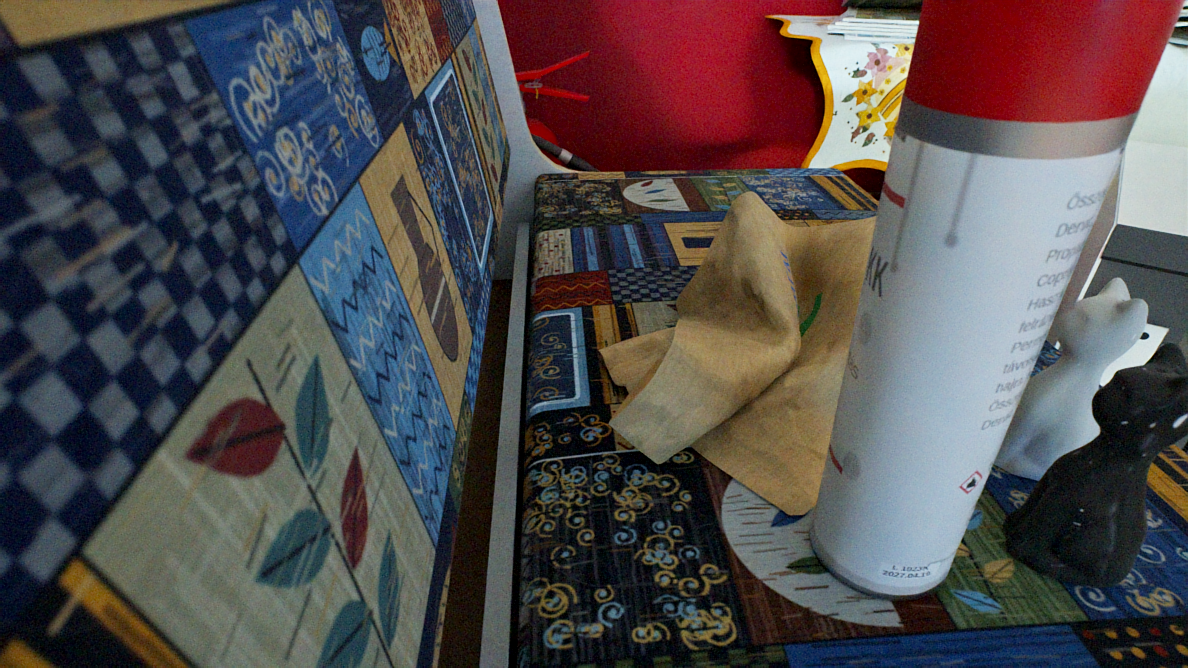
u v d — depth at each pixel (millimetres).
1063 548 288
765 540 319
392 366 242
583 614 289
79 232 109
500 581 391
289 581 150
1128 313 295
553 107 1288
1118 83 165
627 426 349
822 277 478
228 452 137
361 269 230
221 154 155
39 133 105
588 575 306
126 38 130
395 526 218
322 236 203
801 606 287
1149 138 963
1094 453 275
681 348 364
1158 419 247
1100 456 272
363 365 216
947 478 243
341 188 225
